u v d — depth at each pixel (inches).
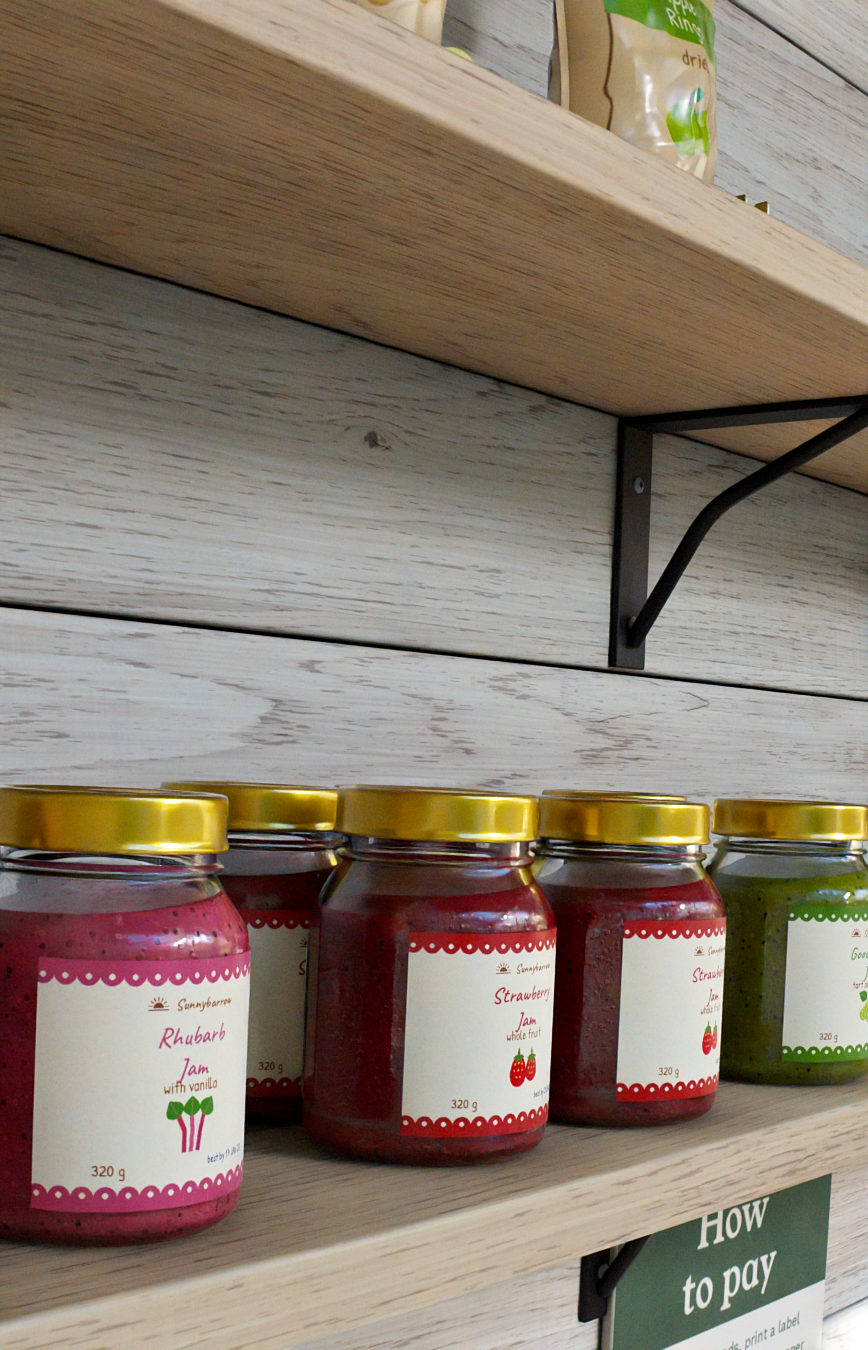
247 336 25.15
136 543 23.64
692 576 34.18
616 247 21.44
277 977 20.01
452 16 28.56
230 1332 14.29
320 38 16.10
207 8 15.02
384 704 27.46
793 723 37.27
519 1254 17.27
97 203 20.41
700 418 31.14
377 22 16.70
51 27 15.19
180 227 21.31
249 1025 19.91
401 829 18.61
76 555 22.87
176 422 24.16
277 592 25.67
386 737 27.50
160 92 16.76
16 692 22.16
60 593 22.68
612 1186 18.49
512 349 27.19
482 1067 18.34
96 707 23.15
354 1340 27.01
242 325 25.08
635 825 20.94
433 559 28.32
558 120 18.93
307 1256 15.00
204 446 24.56
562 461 30.93
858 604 39.53
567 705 31.10
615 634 31.99
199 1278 14.08
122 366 23.41
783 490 36.89
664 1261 33.15
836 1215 39.22
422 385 28.07
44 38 15.44
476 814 18.64
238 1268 14.42
